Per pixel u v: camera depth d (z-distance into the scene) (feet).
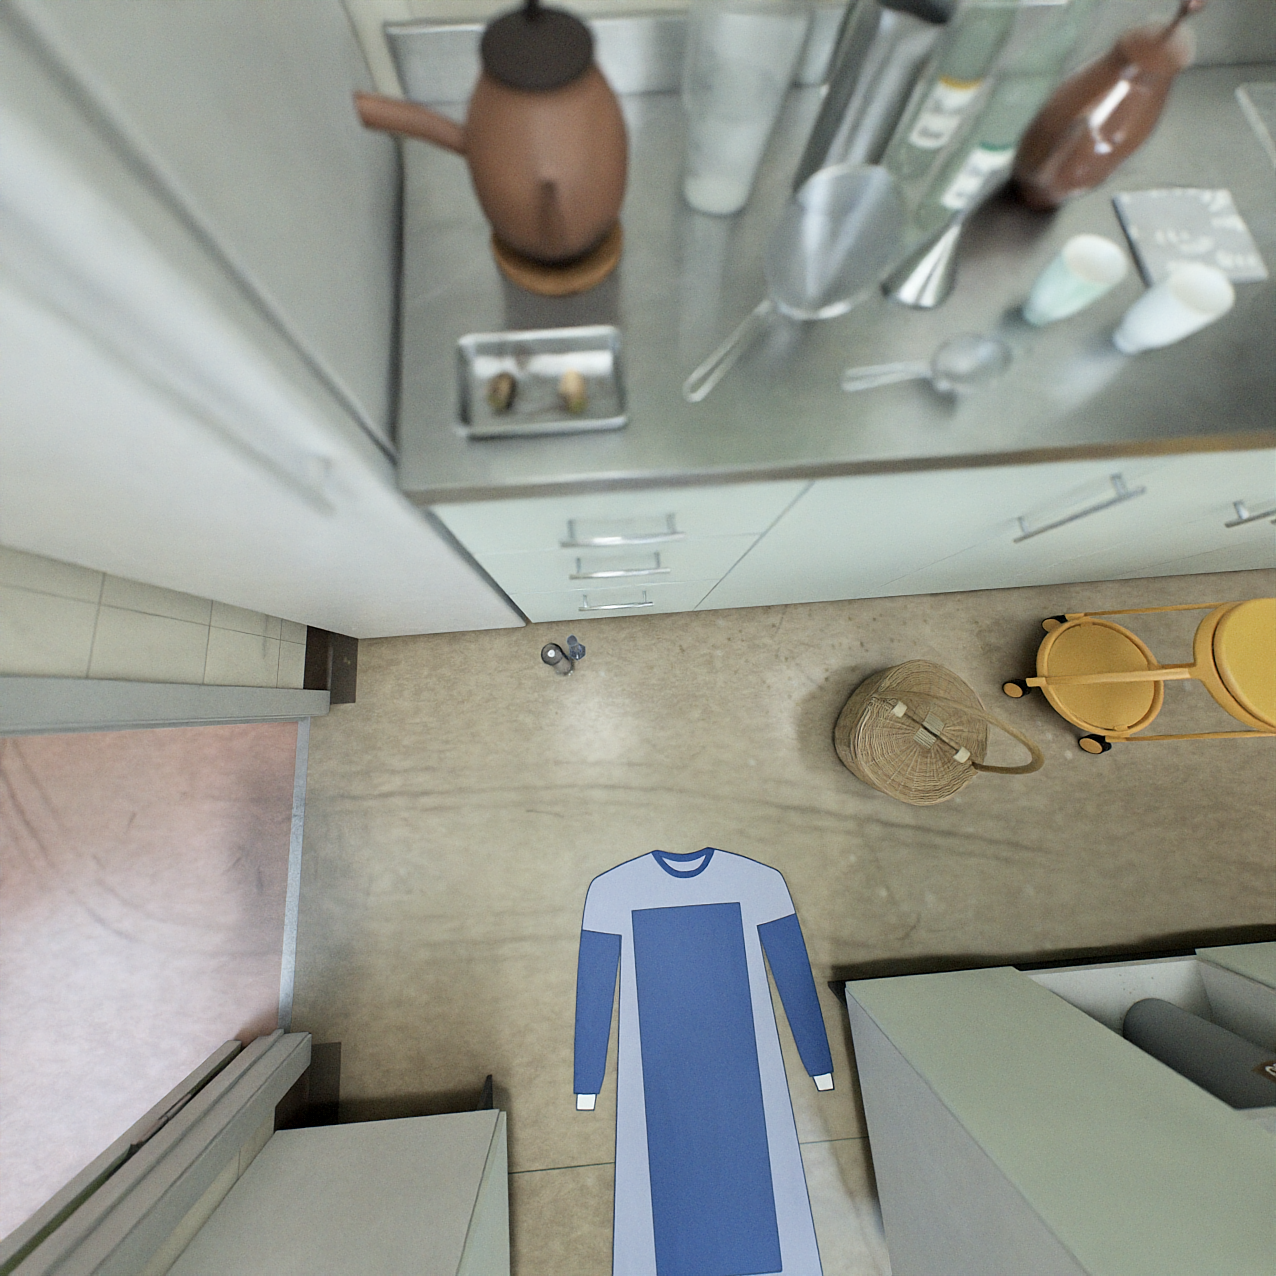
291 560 2.071
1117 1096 2.326
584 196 1.268
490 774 4.031
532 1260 3.304
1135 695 3.864
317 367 1.182
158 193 0.778
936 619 4.364
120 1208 2.348
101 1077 3.528
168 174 0.762
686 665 4.252
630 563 2.496
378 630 3.811
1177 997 3.354
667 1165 3.409
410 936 3.751
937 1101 2.453
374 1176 2.817
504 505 1.676
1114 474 1.824
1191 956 3.452
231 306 0.879
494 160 1.215
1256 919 3.819
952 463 1.510
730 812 3.975
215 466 1.300
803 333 1.531
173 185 0.773
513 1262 3.301
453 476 1.408
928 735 3.499
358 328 1.383
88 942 3.727
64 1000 3.637
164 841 3.896
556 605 3.377
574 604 3.391
